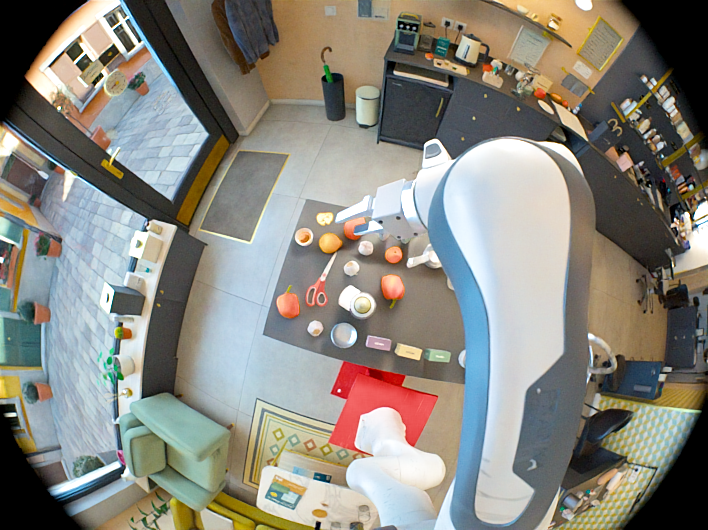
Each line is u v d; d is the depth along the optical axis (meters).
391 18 0.934
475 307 0.090
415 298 0.762
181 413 1.076
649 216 0.854
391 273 0.784
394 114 1.469
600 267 1.545
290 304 0.694
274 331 0.746
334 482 1.107
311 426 1.347
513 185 0.076
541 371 0.062
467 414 0.082
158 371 1.212
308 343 0.735
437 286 0.769
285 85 1.781
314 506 0.839
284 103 2.035
